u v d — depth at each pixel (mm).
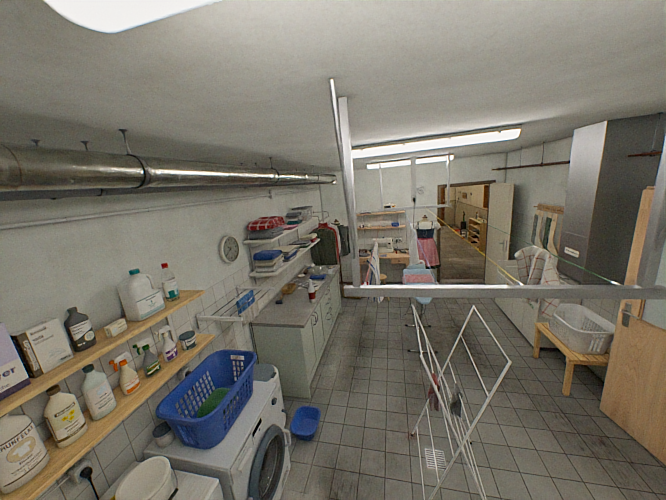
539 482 1843
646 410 1957
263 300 3008
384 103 991
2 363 888
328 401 2713
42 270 1129
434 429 2303
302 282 3650
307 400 2752
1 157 648
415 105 1060
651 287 814
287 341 2640
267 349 2727
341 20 466
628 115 1849
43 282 1131
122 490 1115
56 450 1062
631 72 910
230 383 1906
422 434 2269
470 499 1786
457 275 5732
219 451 1422
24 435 941
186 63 561
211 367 1837
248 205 2766
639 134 1967
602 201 2129
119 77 593
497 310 4148
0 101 656
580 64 788
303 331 2640
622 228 2146
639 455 1949
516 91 1003
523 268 1484
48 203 1156
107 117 848
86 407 1270
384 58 626
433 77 778
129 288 1329
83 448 1059
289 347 2655
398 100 971
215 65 581
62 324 1190
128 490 1113
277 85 724
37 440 983
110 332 1228
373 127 1410
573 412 2335
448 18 491
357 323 4168
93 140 1116
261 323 2655
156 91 687
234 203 2521
